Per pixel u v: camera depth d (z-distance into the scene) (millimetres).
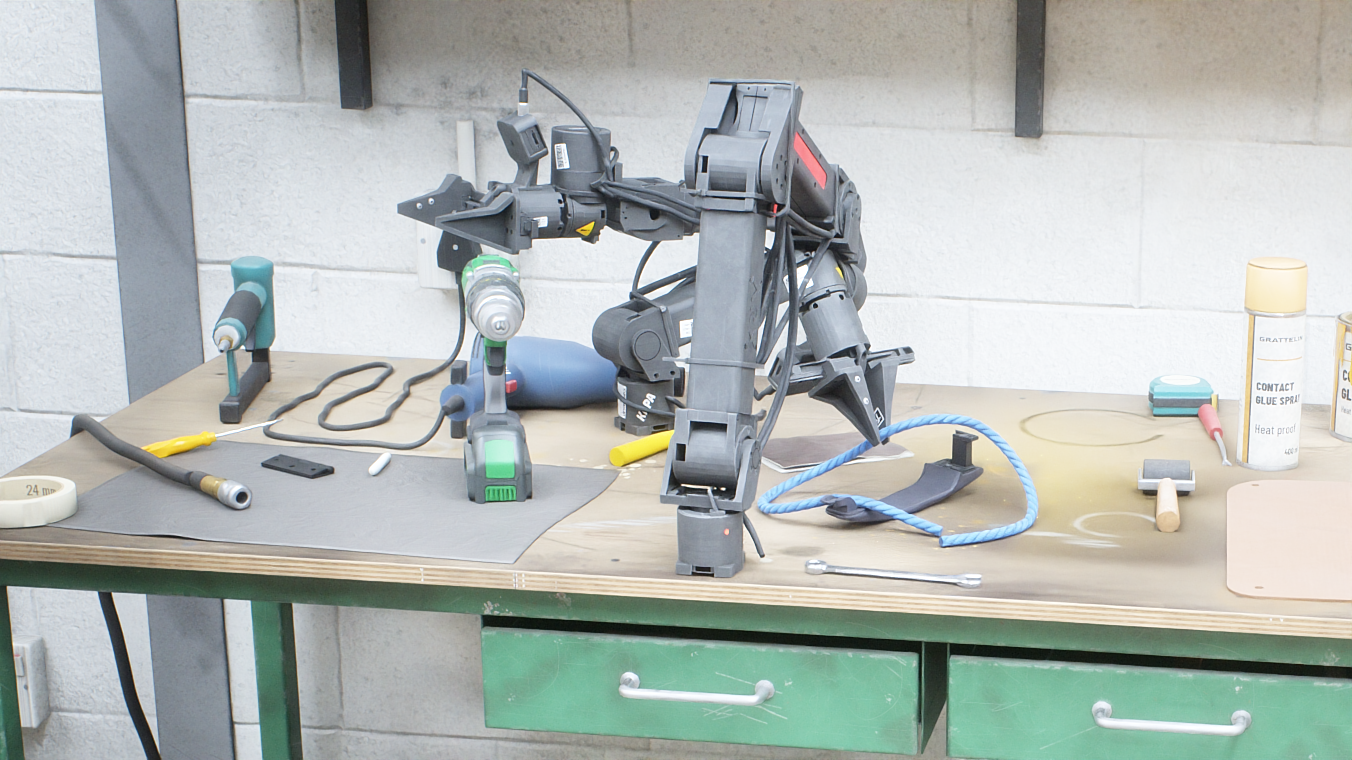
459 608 2574
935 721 2659
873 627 2534
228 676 3483
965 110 3150
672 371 2971
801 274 2726
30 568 2610
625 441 2963
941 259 3207
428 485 2774
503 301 2612
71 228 3316
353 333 3318
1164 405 3113
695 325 2499
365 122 3233
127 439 2920
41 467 2808
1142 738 2539
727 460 2493
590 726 2598
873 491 2800
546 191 2845
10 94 3271
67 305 3349
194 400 3085
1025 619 2477
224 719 3499
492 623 2624
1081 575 2548
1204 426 3064
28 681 3470
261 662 3383
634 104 3192
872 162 3180
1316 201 3137
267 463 2819
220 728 3504
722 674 2566
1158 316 3200
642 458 2899
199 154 3269
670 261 3246
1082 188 3162
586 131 2850
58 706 3526
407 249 3277
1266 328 2862
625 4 3155
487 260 2727
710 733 2586
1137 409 3154
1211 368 3213
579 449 2927
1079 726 2542
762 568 2544
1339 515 2747
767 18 3142
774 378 2794
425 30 3190
